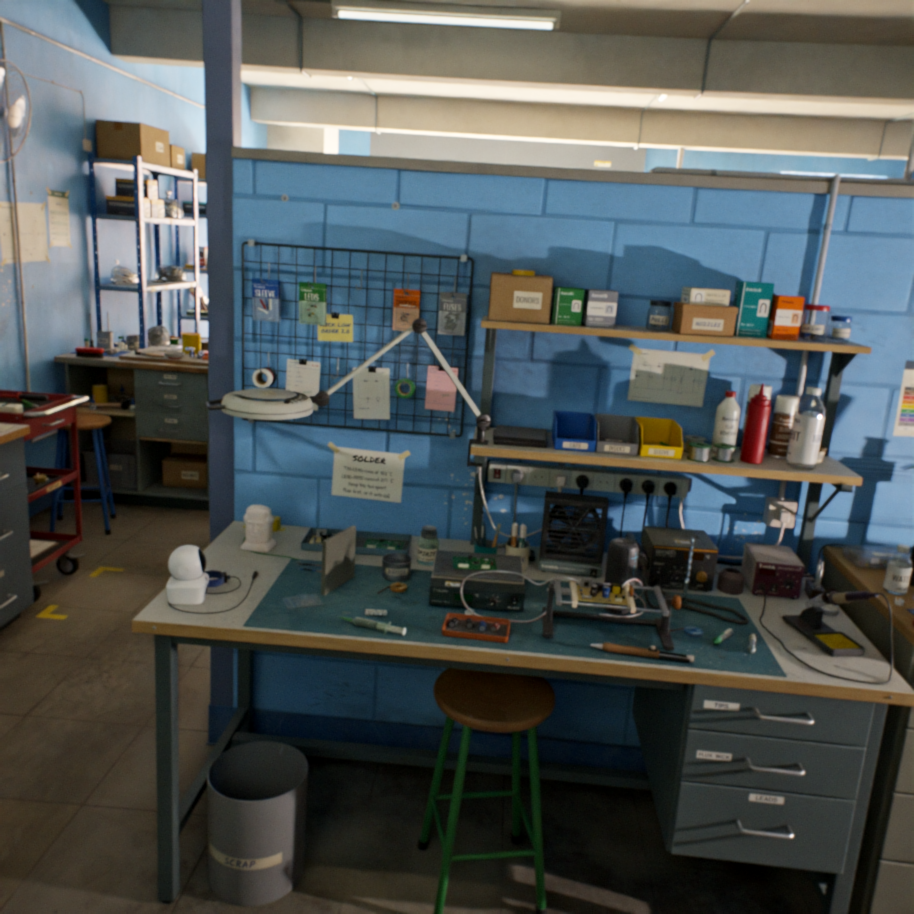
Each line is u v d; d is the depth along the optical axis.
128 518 4.779
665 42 4.987
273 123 8.006
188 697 3.033
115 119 5.326
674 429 2.300
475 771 2.452
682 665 1.846
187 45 5.176
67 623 3.523
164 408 4.784
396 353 2.417
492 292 2.191
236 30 2.281
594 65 5.042
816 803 1.887
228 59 2.265
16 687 3.037
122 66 5.372
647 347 2.361
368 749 2.474
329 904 2.155
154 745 2.750
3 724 2.819
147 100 5.747
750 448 2.199
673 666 1.843
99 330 5.267
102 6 5.084
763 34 4.810
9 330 4.379
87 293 5.132
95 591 3.834
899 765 1.961
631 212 2.279
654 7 4.399
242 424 2.499
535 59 5.056
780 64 4.974
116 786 2.545
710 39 4.901
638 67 5.029
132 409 4.866
